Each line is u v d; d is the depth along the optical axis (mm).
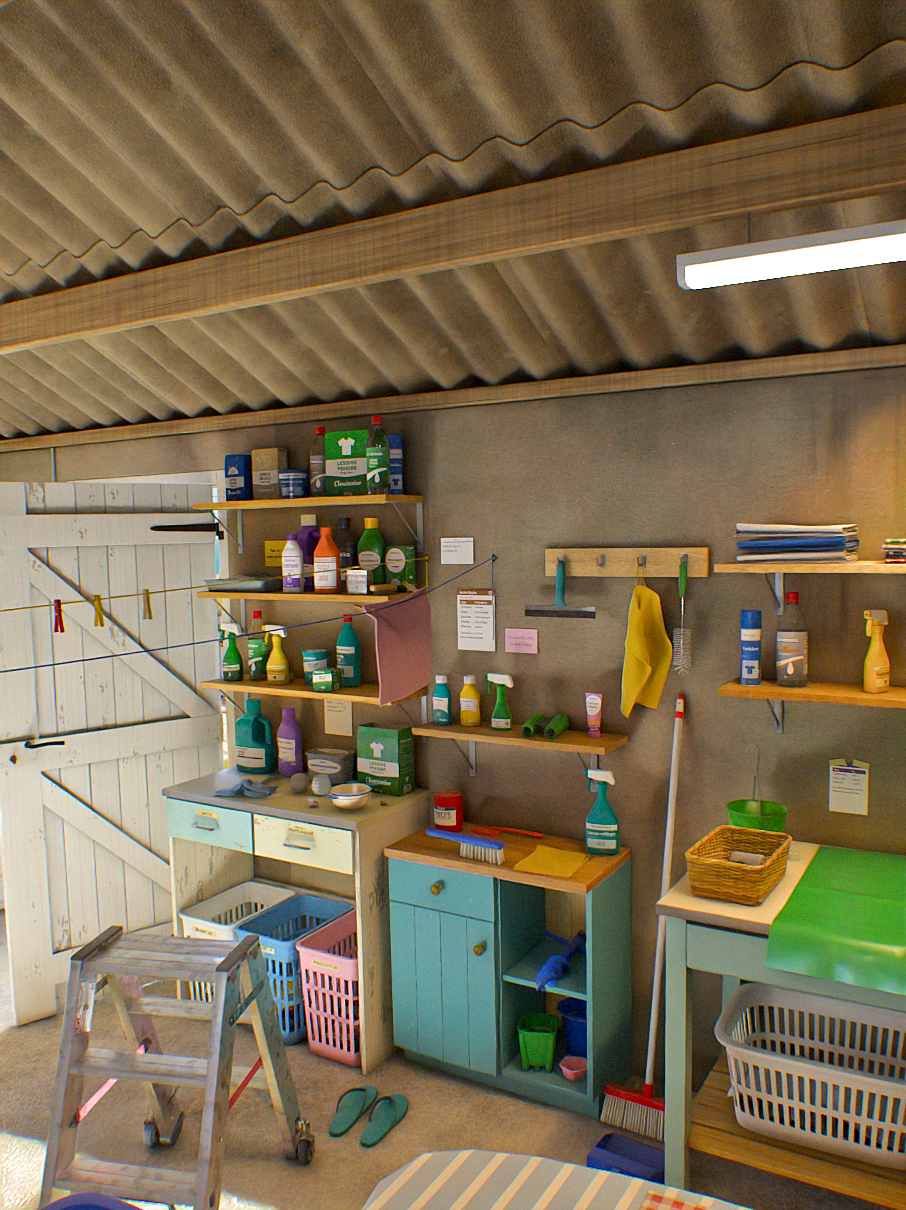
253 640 3711
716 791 2964
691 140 2124
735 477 2858
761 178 2035
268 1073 2619
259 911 3626
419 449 3418
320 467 3520
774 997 2746
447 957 3106
